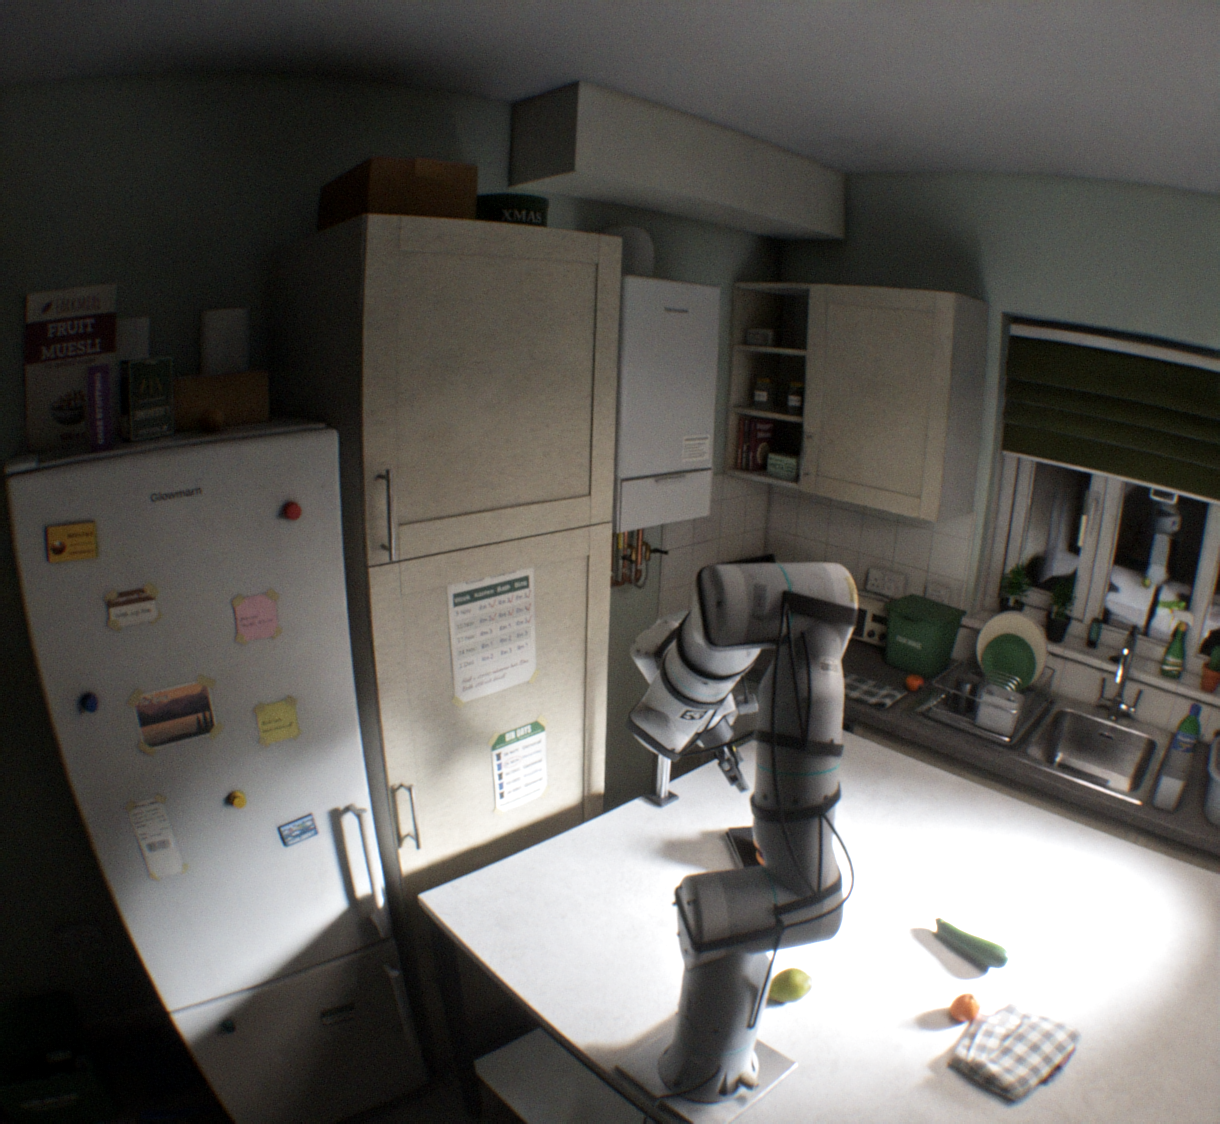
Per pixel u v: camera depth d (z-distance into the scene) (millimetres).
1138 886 1324
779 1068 993
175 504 1050
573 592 1717
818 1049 1043
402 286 1268
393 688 1444
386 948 1519
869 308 2298
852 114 1810
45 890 1438
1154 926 1180
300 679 1269
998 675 2240
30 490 869
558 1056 1677
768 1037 1080
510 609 1604
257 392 1275
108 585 992
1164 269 1756
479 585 1537
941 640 2387
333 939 1415
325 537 1249
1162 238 1731
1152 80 998
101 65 1078
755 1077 972
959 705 2148
